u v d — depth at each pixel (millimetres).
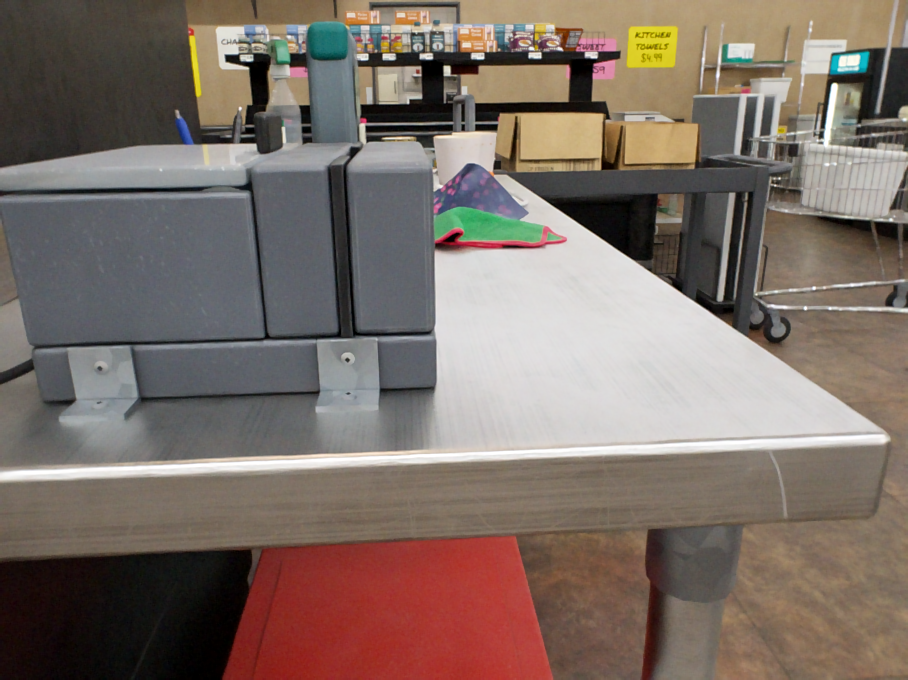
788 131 8313
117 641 769
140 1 901
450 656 784
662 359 401
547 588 1580
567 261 650
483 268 627
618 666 1360
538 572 1634
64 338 341
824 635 1432
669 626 391
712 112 3572
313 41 498
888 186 2894
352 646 800
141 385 351
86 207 322
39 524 294
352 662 777
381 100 12860
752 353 409
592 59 4482
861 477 314
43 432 321
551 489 305
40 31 647
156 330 342
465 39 4377
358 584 903
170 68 1010
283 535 303
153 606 878
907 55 5615
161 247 330
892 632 1437
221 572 1189
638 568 1644
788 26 8016
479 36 4379
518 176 1968
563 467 302
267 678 757
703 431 313
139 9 896
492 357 408
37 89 638
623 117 4944
